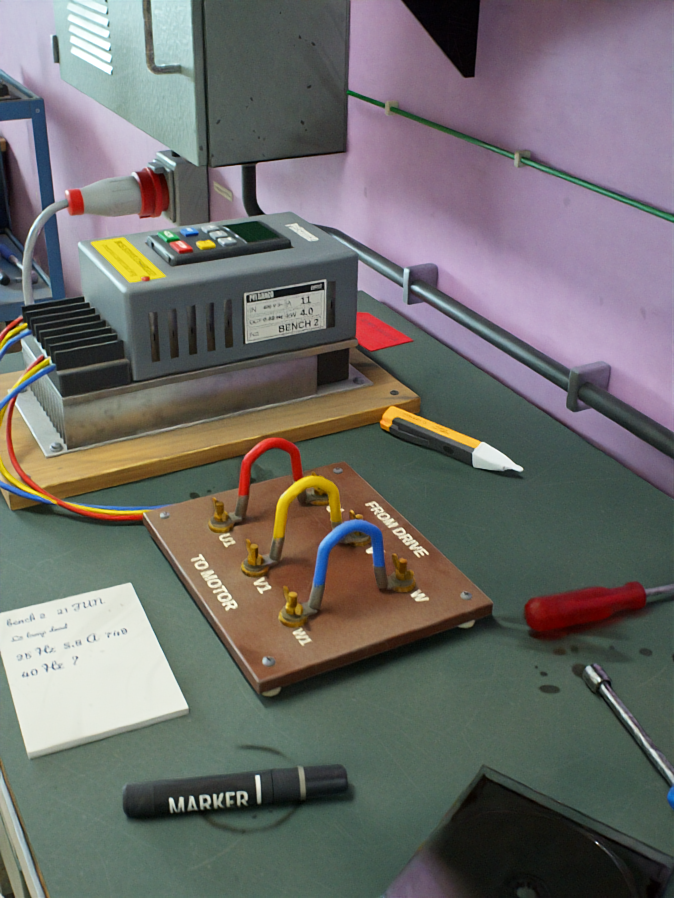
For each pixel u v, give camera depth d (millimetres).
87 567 845
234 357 1003
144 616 783
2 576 832
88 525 897
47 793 643
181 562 813
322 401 1065
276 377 1039
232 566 809
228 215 1772
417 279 1223
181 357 976
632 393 988
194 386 999
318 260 1001
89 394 948
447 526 905
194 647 763
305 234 1058
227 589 784
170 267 971
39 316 1007
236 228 1043
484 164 1113
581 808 640
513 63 1034
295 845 613
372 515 874
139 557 858
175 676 736
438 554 828
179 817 629
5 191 3040
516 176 1070
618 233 957
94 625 773
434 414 1083
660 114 881
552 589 831
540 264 1067
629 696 727
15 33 2829
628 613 806
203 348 983
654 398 963
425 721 703
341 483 917
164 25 1277
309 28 1267
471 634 782
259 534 847
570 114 978
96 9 1486
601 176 960
